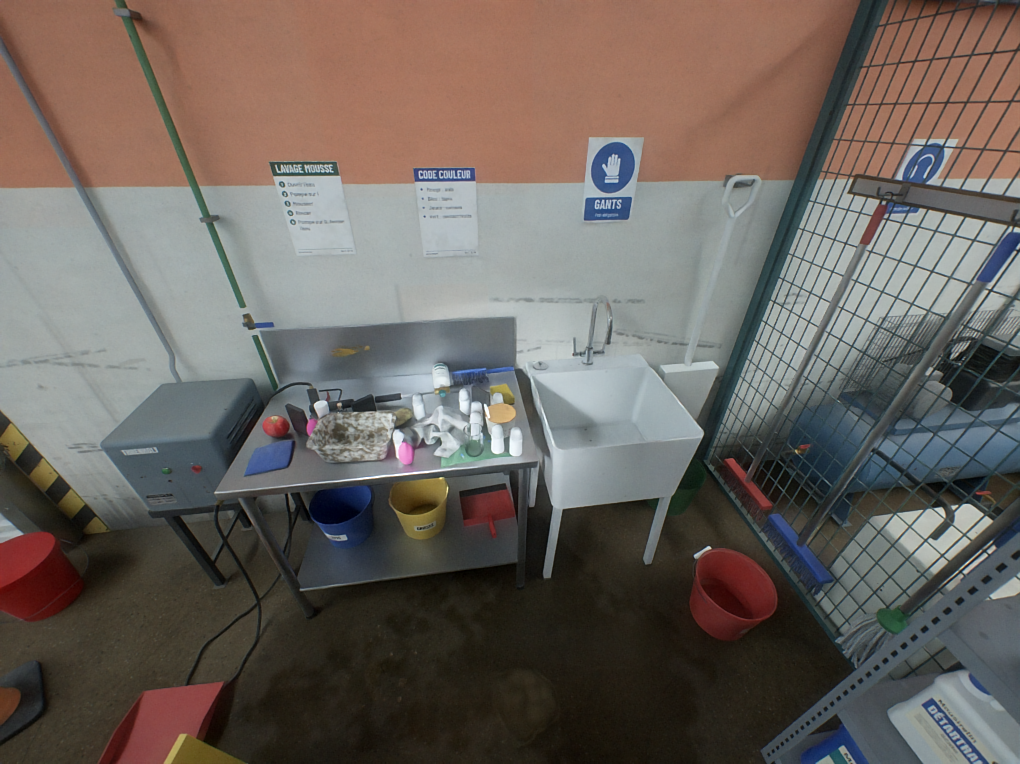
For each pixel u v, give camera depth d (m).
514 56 1.215
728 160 1.475
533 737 1.388
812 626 1.701
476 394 1.469
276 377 1.701
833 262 1.784
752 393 2.170
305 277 1.488
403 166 1.334
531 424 2.062
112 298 1.431
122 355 1.552
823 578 1.478
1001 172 1.659
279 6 1.082
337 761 1.332
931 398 1.748
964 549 1.050
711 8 1.219
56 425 1.676
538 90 1.271
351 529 1.667
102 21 1.050
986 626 0.786
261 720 1.420
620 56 1.253
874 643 1.352
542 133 1.339
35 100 1.105
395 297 1.581
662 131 1.389
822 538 2.057
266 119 1.213
